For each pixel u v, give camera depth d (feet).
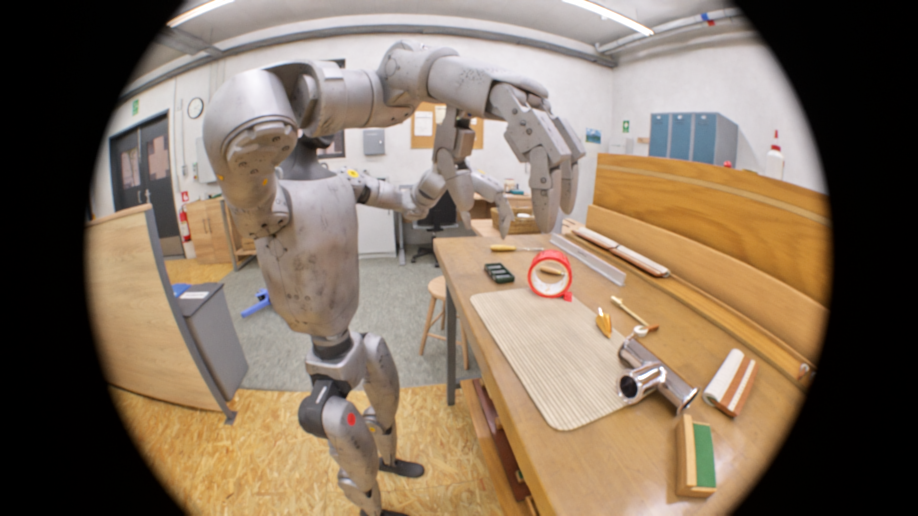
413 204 2.162
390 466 3.031
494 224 5.338
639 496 0.611
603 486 0.687
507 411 1.076
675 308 1.794
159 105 6.955
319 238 1.293
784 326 1.104
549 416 1.014
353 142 10.193
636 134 10.546
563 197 0.700
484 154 11.463
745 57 4.309
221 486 2.086
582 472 0.758
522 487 2.325
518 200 9.786
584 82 11.056
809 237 0.946
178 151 8.156
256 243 1.231
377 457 1.789
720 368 1.077
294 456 2.959
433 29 8.803
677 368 1.194
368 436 1.689
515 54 10.098
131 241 2.018
